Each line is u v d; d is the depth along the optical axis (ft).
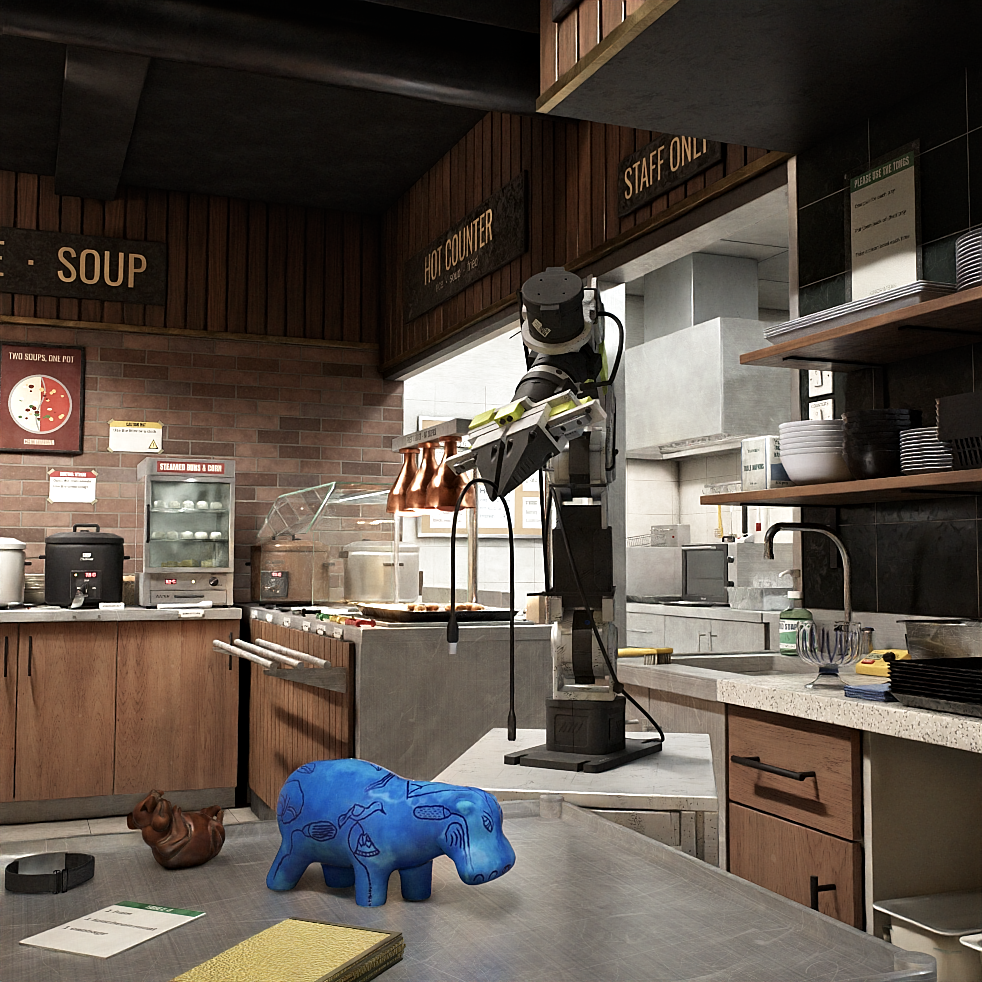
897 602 8.406
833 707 5.915
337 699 12.530
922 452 7.159
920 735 5.341
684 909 2.850
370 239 20.680
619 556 12.992
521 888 3.030
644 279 20.984
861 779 6.019
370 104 15.774
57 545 16.906
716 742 7.011
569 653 4.750
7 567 16.537
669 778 4.396
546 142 14.215
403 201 19.633
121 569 17.377
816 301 9.362
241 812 16.943
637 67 7.950
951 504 7.943
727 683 6.803
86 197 18.891
